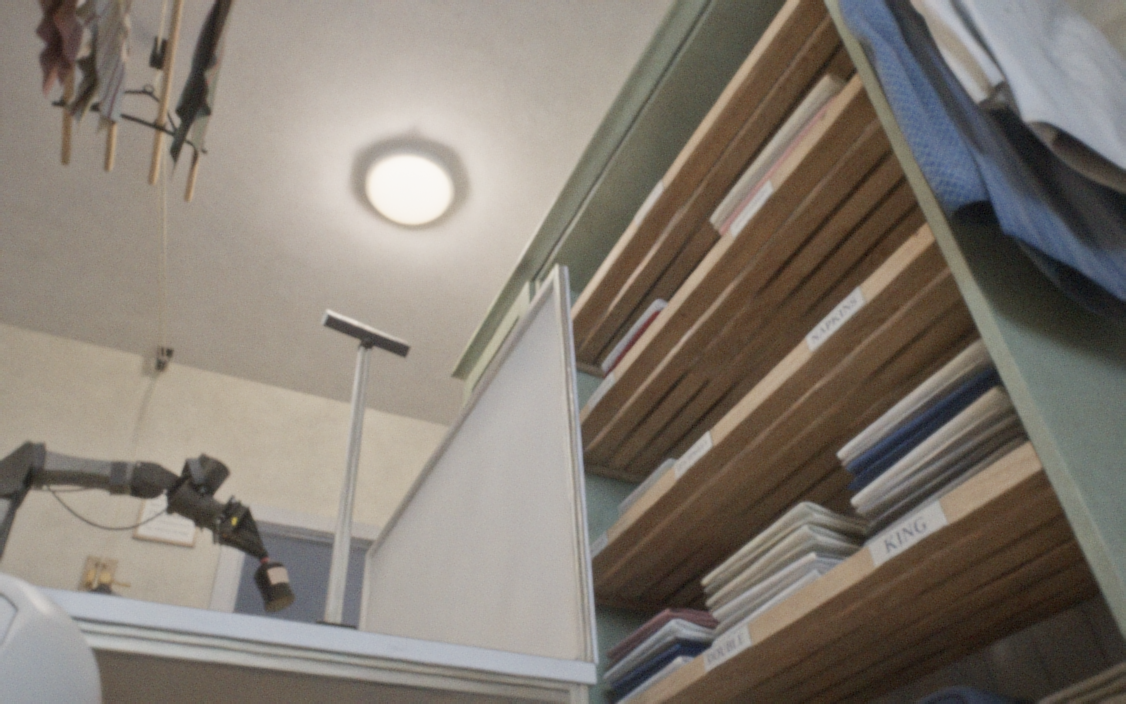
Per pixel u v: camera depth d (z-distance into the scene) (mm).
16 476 1591
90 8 1906
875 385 1393
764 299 1737
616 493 2184
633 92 2139
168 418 3480
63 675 778
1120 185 1053
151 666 1210
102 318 3406
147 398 3491
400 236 3146
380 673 1214
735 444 1508
